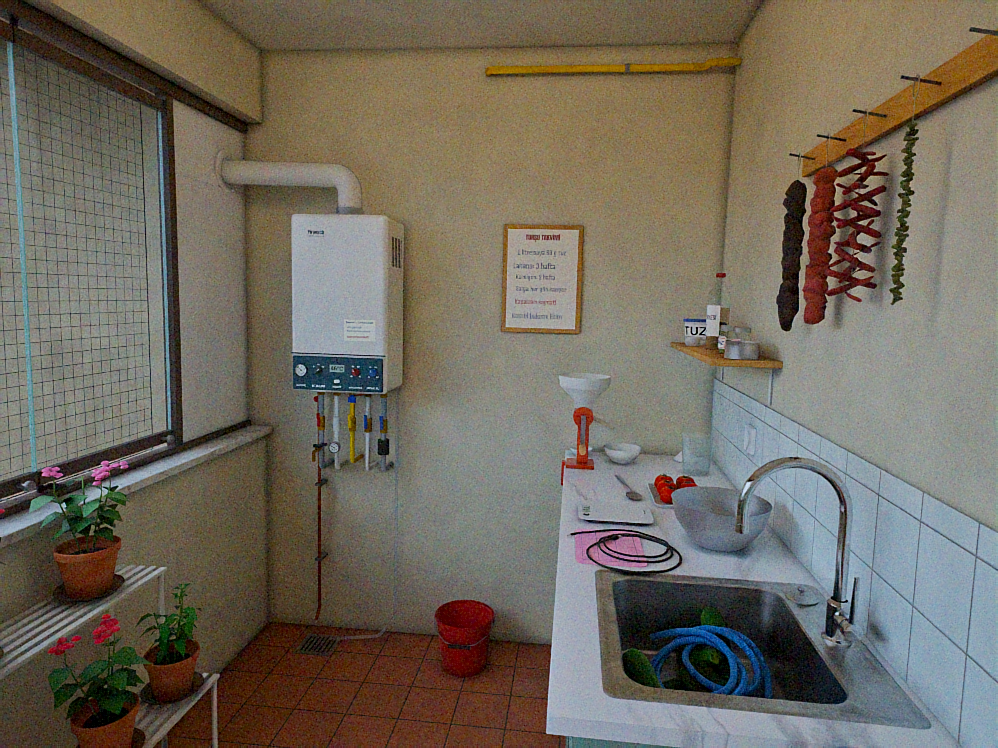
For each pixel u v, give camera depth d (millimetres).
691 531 1688
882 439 1244
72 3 1764
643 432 2766
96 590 1691
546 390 2794
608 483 2294
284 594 3032
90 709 1586
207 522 2501
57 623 1591
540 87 2667
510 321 2769
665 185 2652
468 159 2730
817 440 1550
